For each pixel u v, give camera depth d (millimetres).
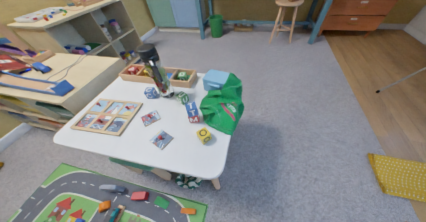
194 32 2362
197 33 2327
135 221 743
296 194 781
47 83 707
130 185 859
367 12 1640
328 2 1503
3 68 733
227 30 2330
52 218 774
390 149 908
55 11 1115
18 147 1096
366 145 935
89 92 715
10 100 804
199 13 1886
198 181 788
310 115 1120
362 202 740
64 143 519
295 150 943
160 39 2262
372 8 1605
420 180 778
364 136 977
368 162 866
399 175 799
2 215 804
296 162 892
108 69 791
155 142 490
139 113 592
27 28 985
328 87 1312
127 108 591
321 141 973
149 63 472
